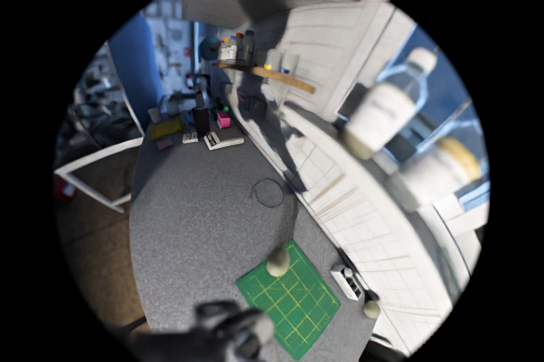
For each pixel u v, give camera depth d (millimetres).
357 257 283
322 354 132
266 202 393
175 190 314
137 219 218
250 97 403
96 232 495
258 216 353
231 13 186
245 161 489
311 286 254
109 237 554
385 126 99
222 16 205
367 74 127
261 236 316
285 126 370
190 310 152
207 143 473
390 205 105
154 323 103
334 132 190
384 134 106
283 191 446
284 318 190
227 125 581
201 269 218
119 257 523
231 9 162
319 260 311
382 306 209
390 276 191
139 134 512
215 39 373
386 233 197
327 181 311
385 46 77
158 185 301
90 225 482
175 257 211
